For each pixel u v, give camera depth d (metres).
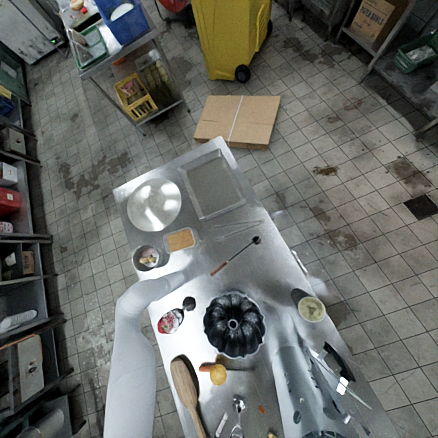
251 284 0.715
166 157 1.964
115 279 1.761
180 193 0.887
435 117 1.263
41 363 1.466
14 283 1.664
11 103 2.576
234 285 0.728
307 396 0.427
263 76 1.916
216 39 1.631
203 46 1.710
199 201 0.852
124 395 0.286
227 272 0.747
